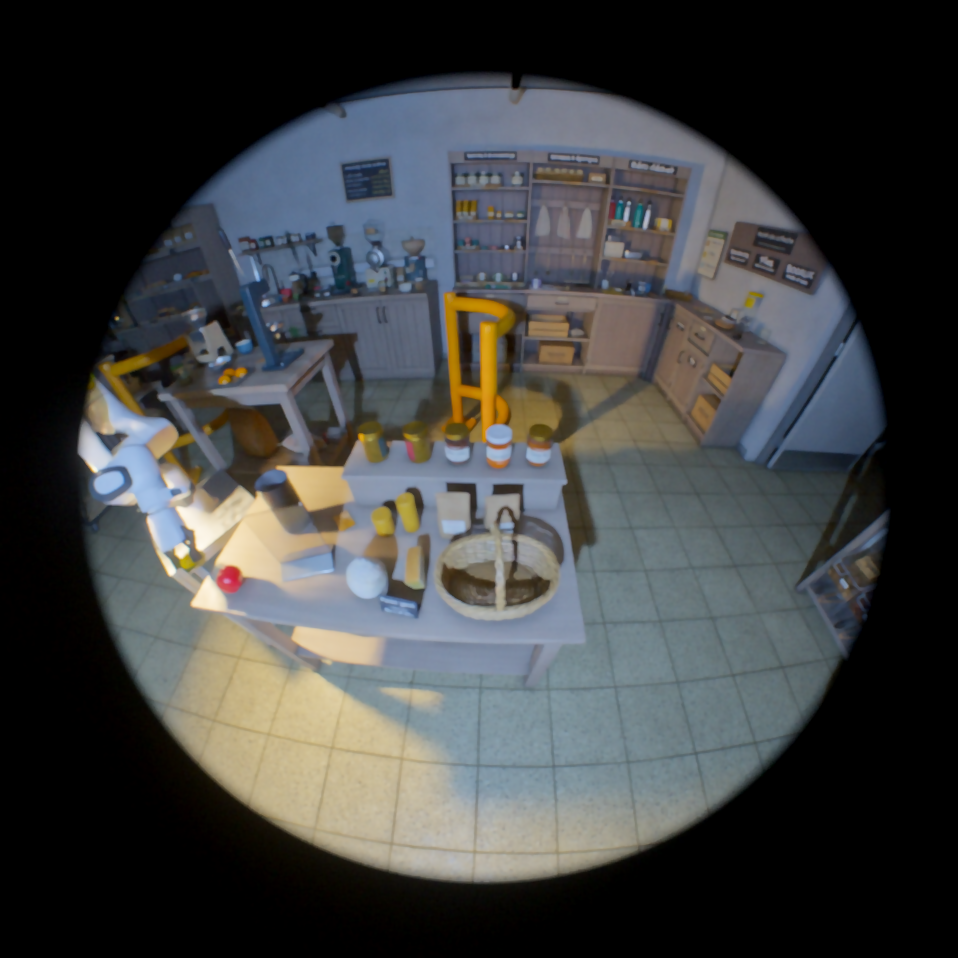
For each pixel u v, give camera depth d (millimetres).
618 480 2182
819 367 1675
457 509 845
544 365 3321
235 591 767
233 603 763
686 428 2654
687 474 2220
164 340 3288
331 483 1107
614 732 1114
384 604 755
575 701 1214
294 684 1242
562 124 2080
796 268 1637
